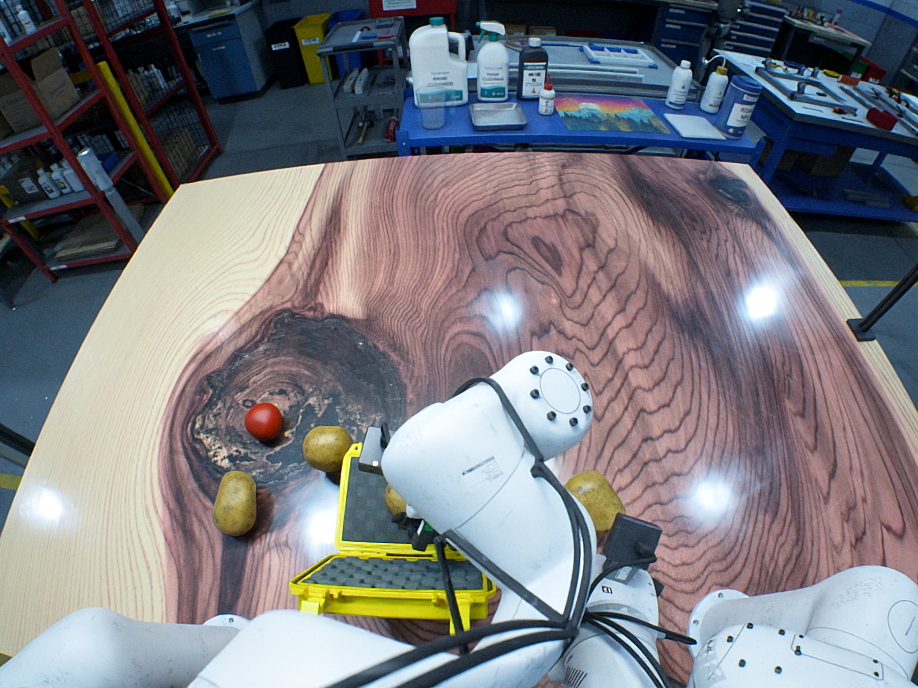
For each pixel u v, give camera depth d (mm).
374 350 762
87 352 761
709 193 1075
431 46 1139
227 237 971
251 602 503
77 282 2153
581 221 980
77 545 522
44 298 2080
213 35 3051
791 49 3893
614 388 712
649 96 1507
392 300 833
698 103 1421
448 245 928
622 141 1218
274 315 814
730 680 167
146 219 2273
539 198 1034
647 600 332
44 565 494
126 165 1953
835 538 531
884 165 3128
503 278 866
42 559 500
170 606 487
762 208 1045
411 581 385
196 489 598
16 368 1754
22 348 1839
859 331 768
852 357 741
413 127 1230
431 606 358
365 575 405
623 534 346
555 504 228
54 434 640
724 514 573
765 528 554
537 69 1258
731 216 1014
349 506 533
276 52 3449
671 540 556
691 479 610
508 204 1018
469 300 831
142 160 2086
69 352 1822
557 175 1100
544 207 1011
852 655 155
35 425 1553
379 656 115
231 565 532
